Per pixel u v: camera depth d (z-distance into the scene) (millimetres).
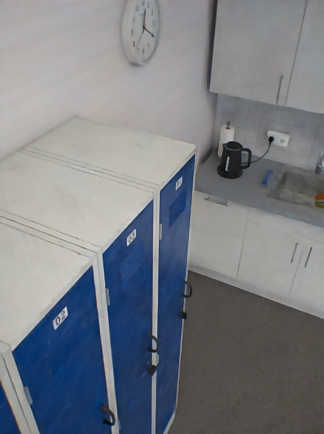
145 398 1706
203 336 2915
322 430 2412
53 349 881
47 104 1400
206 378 2658
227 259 3090
